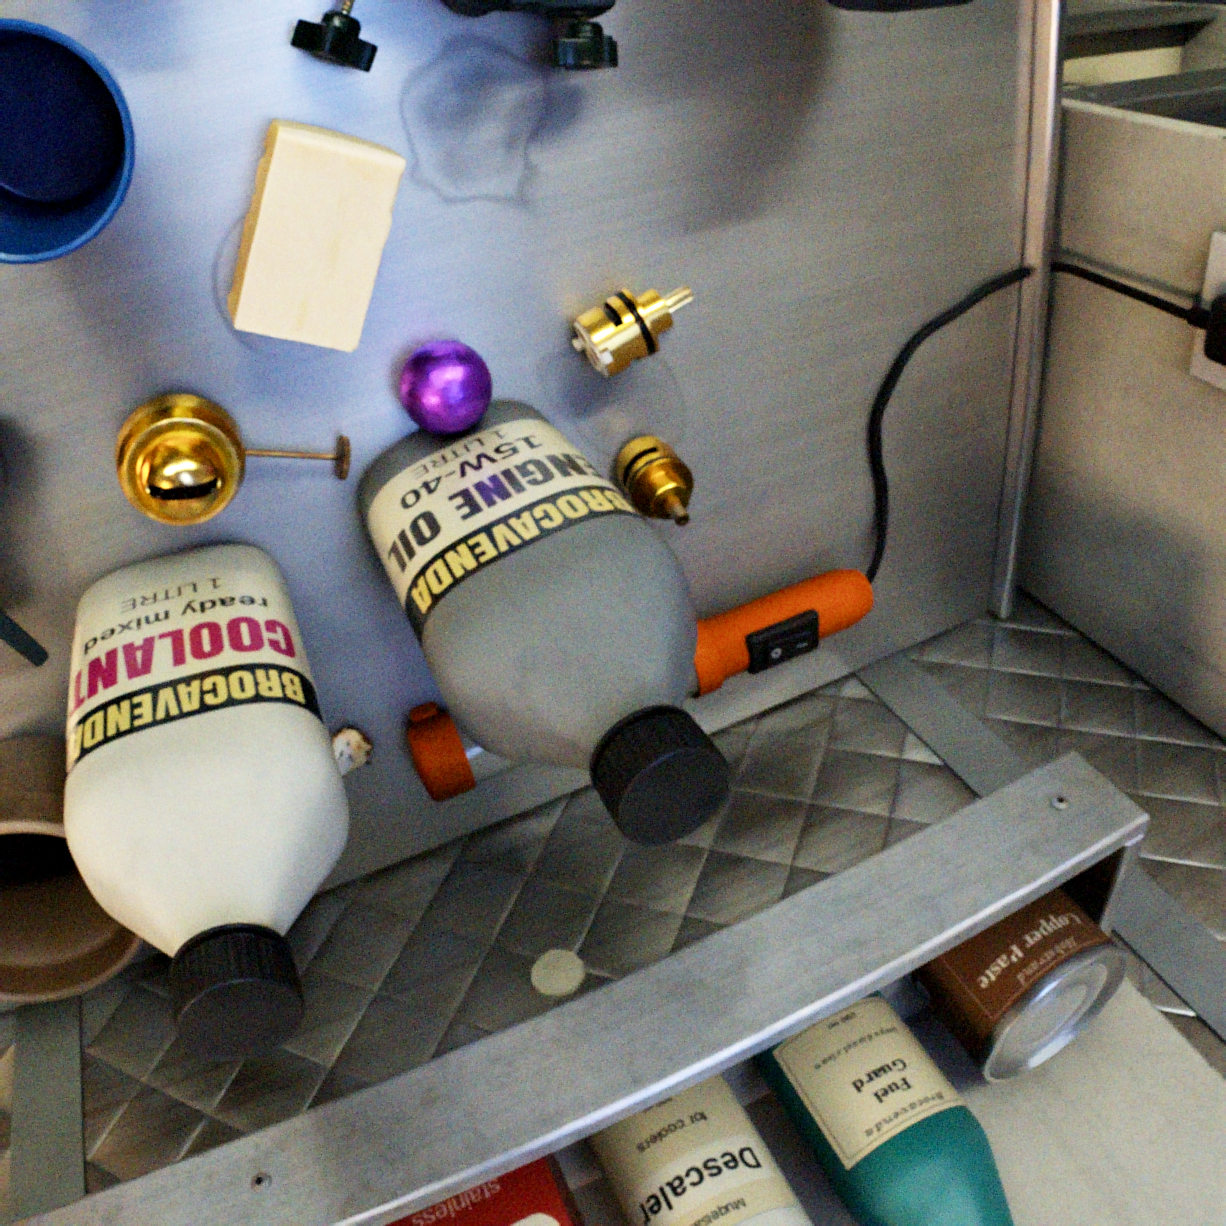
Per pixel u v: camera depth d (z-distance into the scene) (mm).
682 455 538
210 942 279
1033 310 576
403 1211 298
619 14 404
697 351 509
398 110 389
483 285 444
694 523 565
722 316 504
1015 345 601
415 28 375
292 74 365
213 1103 481
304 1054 502
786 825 593
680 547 570
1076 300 588
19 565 415
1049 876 367
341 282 380
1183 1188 370
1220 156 455
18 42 311
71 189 348
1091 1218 368
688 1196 325
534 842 608
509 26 389
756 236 488
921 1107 350
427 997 525
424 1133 316
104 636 388
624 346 453
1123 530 617
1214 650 573
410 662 532
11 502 400
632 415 512
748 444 553
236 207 382
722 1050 329
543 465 409
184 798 315
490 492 401
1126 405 579
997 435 633
